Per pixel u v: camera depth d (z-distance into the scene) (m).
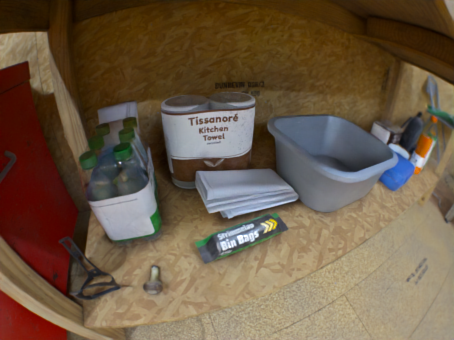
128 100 0.551
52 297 0.177
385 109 0.913
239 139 0.479
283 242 0.408
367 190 0.494
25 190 0.299
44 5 0.169
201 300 0.304
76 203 0.683
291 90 0.728
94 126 0.550
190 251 0.386
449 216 0.627
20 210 0.266
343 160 0.655
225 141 0.474
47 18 0.210
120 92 0.524
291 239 0.414
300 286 0.527
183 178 0.509
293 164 0.486
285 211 0.480
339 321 0.417
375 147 0.522
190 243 0.401
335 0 0.438
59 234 0.429
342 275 0.541
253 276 0.346
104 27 0.375
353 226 0.436
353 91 0.829
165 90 0.579
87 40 0.375
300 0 0.453
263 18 0.515
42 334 0.178
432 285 0.410
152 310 0.279
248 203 0.440
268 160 0.657
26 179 0.308
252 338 0.405
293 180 0.511
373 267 0.547
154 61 0.508
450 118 0.838
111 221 0.322
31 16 0.143
